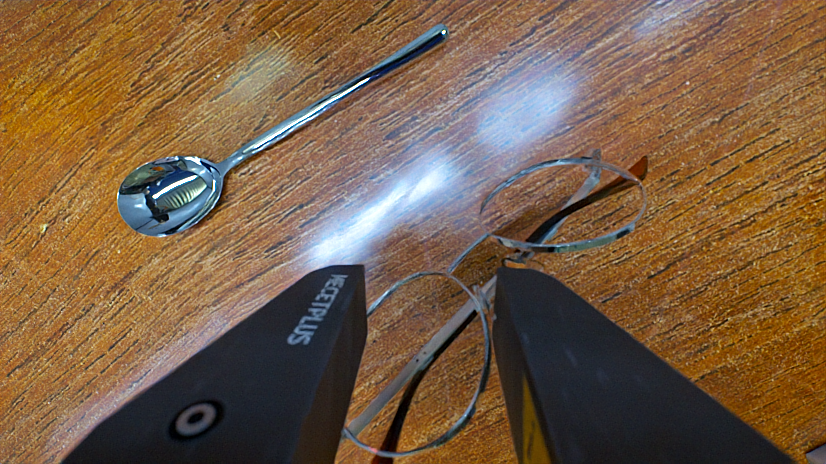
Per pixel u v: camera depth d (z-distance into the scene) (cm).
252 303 21.7
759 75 18.1
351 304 9.5
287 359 7.5
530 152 19.4
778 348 19.6
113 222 21.8
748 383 19.9
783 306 19.3
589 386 6.7
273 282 21.4
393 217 20.4
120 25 20.4
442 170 19.9
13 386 23.6
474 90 19.3
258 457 5.5
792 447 20.1
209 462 5.5
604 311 20.1
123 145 21.2
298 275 21.2
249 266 21.4
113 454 5.6
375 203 20.4
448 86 19.4
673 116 18.7
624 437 5.8
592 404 6.4
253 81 20.2
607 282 19.9
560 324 8.4
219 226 21.3
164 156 21.1
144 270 22.0
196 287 21.8
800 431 20.0
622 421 6.1
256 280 21.5
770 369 19.7
